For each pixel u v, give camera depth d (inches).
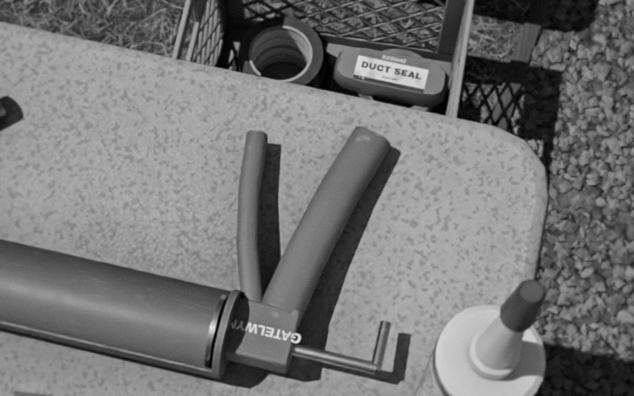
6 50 31.85
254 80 31.54
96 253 29.81
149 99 31.32
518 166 30.61
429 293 29.42
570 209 61.44
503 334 17.96
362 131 30.10
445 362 20.18
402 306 29.30
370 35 64.92
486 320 20.42
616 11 65.55
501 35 64.99
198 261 29.73
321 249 28.61
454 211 30.18
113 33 65.02
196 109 31.21
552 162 62.37
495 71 64.23
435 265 29.67
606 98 63.67
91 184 30.47
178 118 31.12
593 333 58.84
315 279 28.37
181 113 31.17
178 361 28.35
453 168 30.60
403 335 29.04
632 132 62.80
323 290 29.45
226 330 27.06
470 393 19.99
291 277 28.21
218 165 30.65
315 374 28.71
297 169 30.60
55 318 29.04
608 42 64.87
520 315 16.74
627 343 58.75
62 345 28.98
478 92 63.76
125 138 30.92
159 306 29.09
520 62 64.01
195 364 28.36
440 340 20.40
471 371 20.09
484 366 19.61
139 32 65.05
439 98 59.24
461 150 30.78
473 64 64.34
